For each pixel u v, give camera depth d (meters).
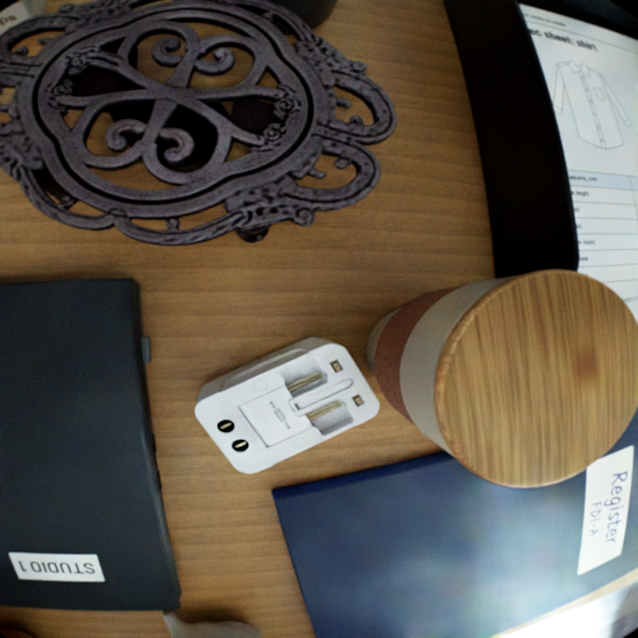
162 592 0.191
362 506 0.221
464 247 0.239
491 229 0.241
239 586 0.224
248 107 0.157
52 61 0.133
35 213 0.191
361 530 0.222
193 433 0.214
